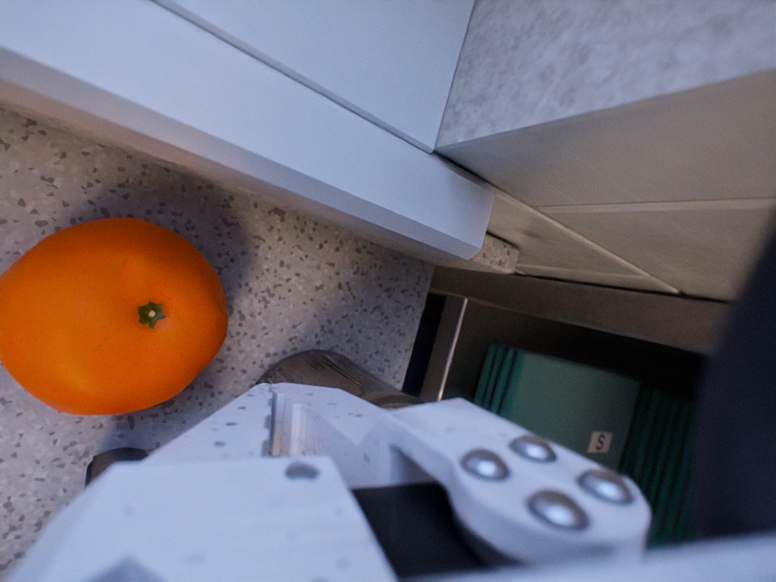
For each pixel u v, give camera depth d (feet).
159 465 0.167
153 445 0.601
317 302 0.708
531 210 0.487
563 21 0.283
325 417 0.289
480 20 0.360
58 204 0.504
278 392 0.348
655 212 0.380
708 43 0.204
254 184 0.332
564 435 1.235
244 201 0.621
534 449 0.181
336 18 0.304
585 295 0.848
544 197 0.421
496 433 0.203
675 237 0.433
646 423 1.541
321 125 0.309
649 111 0.234
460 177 0.388
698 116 0.226
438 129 0.368
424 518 0.171
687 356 1.953
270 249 0.652
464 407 0.234
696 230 0.397
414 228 0.375
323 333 0.723
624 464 1.571
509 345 1.248
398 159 0.349
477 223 0.408
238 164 0.291
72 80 0.230
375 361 0.791
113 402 0.435
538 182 0.386
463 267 0.748
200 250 0.597
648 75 0.225
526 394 1.106
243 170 0.295
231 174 0.316
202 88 0.263
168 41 0.250
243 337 0.649
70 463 0.549
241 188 0.552
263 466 0.174
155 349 0.444
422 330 1.837
